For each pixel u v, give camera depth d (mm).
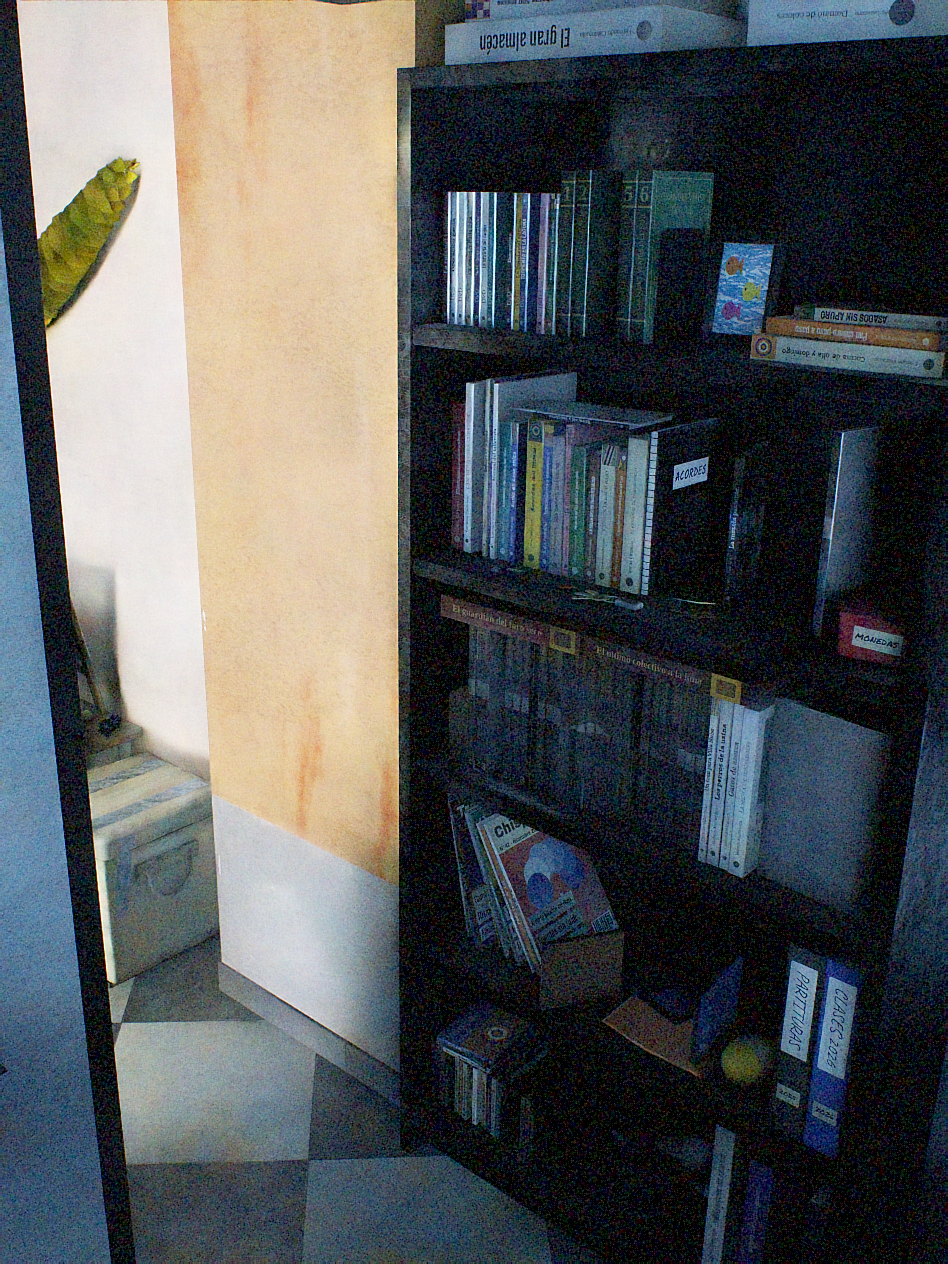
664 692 1786
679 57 1476
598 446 1835
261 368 2249
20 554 1552
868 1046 1636
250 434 2314
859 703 1679
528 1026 2340
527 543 1934
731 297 1666
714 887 1747
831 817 1669
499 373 2044
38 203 2998
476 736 2068
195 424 2418
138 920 2847
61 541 1592
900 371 1441
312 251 2090
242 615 2466
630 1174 2200
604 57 1541
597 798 1925
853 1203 1729
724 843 1781
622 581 1830
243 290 2230
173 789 2929
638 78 1530
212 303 2296
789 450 1838
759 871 1778
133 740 3307
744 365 1522
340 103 1969
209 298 2298
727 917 2123
